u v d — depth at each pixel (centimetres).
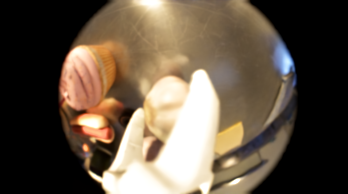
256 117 16.4
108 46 5.8
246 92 11.1
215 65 8.4
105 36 5.0
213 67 8.5
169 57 7.6
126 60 7.0
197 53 7.6
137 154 5.7
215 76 9.1
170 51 7.3
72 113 9.2
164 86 5.2
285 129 93.4
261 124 20.7
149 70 8.0
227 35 6.5
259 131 24.9
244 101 12.1
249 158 128.1
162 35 6.3
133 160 5.1
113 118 10.9
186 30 6.3
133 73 7.9
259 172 80.7
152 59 7.4
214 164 113.4
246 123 16.7
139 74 8.1
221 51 7.6
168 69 8.2
